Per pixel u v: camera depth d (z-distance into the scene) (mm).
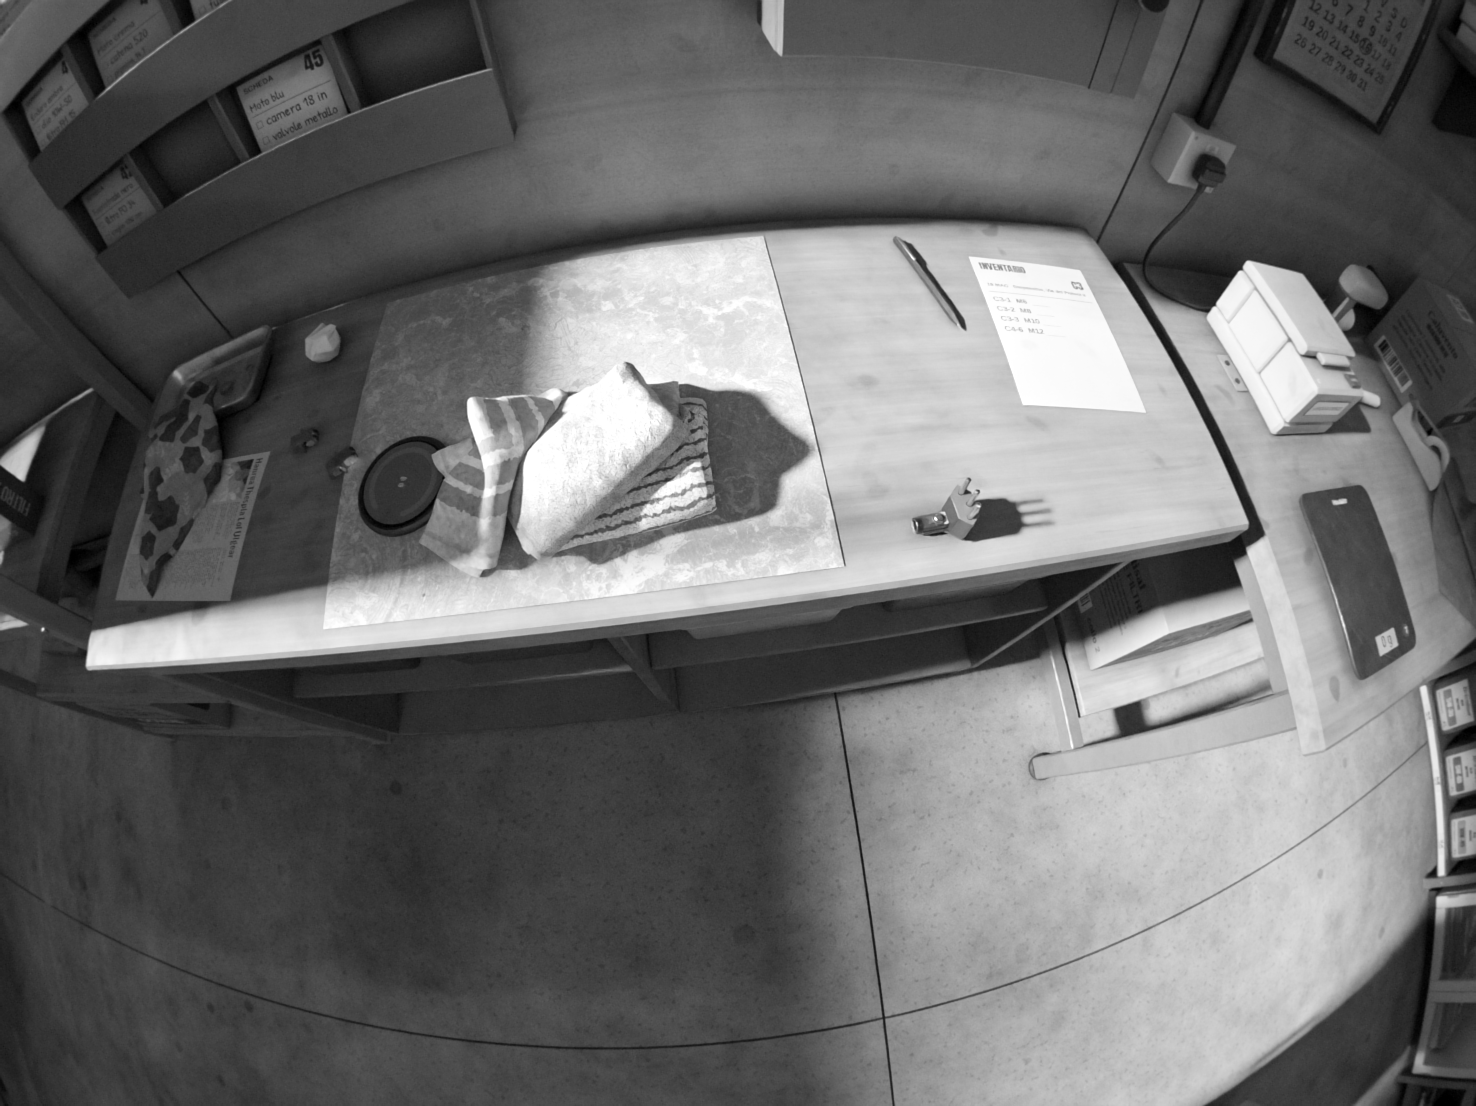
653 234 611
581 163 518
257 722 1135
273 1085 841
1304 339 471
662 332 548
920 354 534
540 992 1040
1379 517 514
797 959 1073
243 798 1184
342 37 311
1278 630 492
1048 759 1131
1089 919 1059
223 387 546
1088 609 1095
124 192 330
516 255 613
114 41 177
